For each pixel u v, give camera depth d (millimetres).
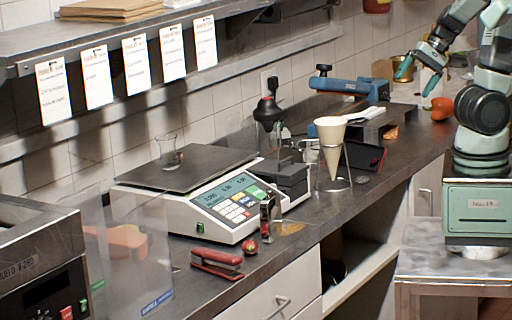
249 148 2939
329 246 2713
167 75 2152
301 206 2421
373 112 2966
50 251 1619
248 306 2057
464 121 2430
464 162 2430
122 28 2036
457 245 2412
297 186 2397
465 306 3275
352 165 2689
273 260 2118
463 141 2438
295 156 2549
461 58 3901
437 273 2375
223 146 2824
